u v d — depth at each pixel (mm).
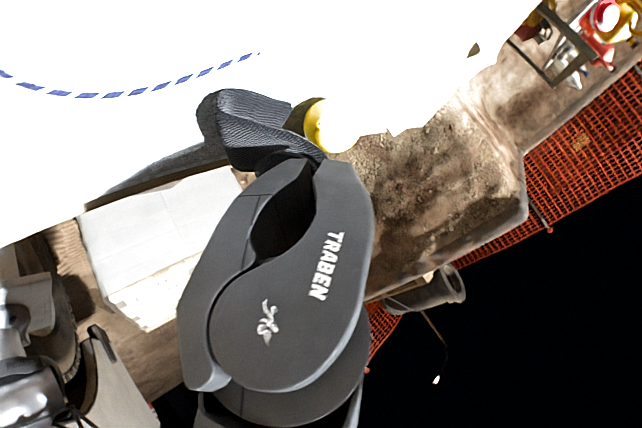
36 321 201
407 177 1171
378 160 1223
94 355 710
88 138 97
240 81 144
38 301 183
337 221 95
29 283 157
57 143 83
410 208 1243
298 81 180
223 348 64
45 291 184
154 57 91
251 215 100
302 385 62
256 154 170
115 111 99
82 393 774
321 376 69
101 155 112
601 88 1354
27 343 176
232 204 106
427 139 1019
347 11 139
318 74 186
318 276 79
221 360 62
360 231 91
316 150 158
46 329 475
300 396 65
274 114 186
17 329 154
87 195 124
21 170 77
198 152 176
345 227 93
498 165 906
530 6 274
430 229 1229
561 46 743
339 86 220
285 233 133
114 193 147
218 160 209
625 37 475
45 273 177
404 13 168
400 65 247
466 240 1110
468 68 383
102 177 124
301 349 64
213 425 57
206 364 61
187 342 65
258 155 172
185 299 75
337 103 196
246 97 153
